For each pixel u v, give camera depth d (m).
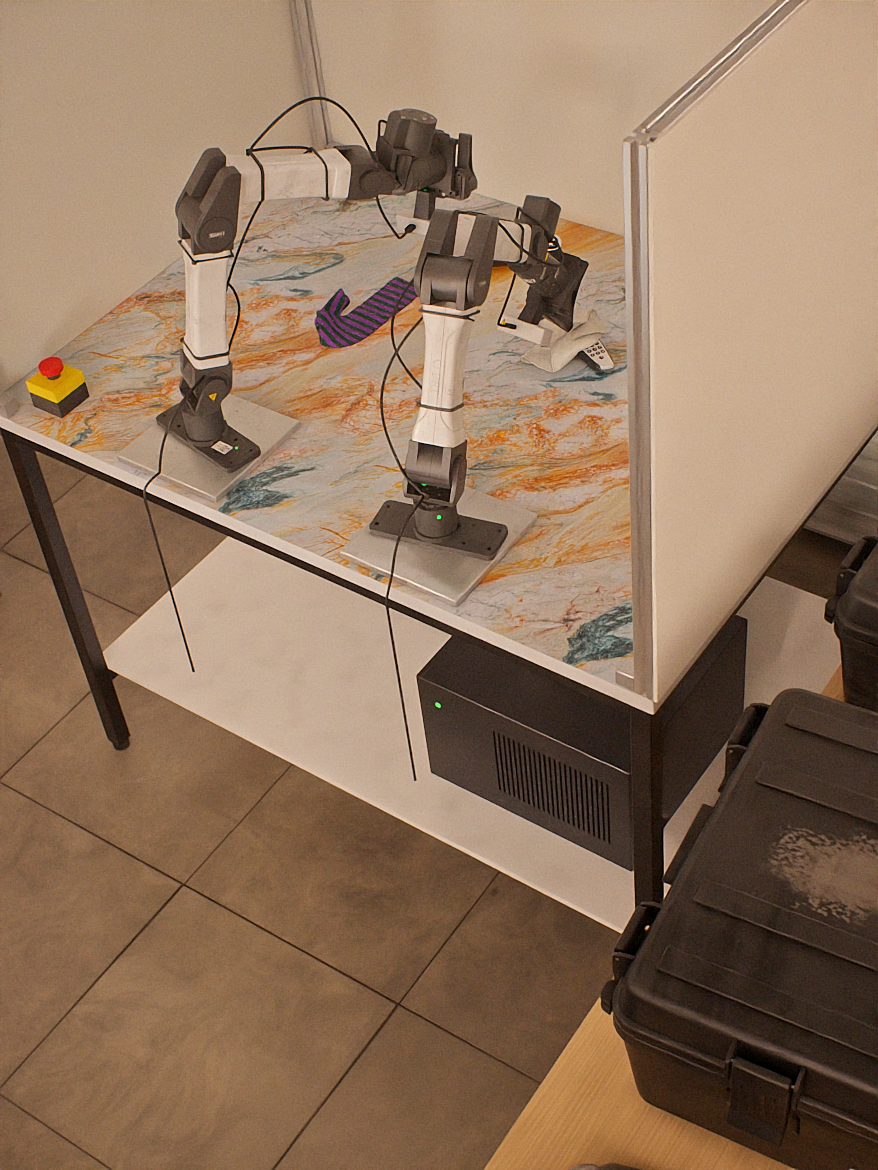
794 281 2.102
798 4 1.848
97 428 2.767
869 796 1.894
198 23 2.940
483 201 3.152
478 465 2.606
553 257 2.637
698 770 2.919
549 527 2.489
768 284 2.034
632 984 1.754
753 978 1.742
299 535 2.530
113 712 3.353
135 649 3.307
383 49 3.087
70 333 2.946
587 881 2.811
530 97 2.951
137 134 2.911
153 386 2.835
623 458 2.585
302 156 2.476
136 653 3.299
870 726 1.966
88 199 2.869
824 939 1.762
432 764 2.987
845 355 2.361
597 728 2.713
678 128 1.693
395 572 2.433
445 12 2.946
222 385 2.600
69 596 3.120
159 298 3.024
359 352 2.848
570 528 2.483
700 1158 1.867
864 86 2.067
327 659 3.237
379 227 3.122
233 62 3.048
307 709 3.149
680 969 1.753
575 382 2.732
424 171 2.565
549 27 2.833
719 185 1.820
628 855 2.788
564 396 2.709
